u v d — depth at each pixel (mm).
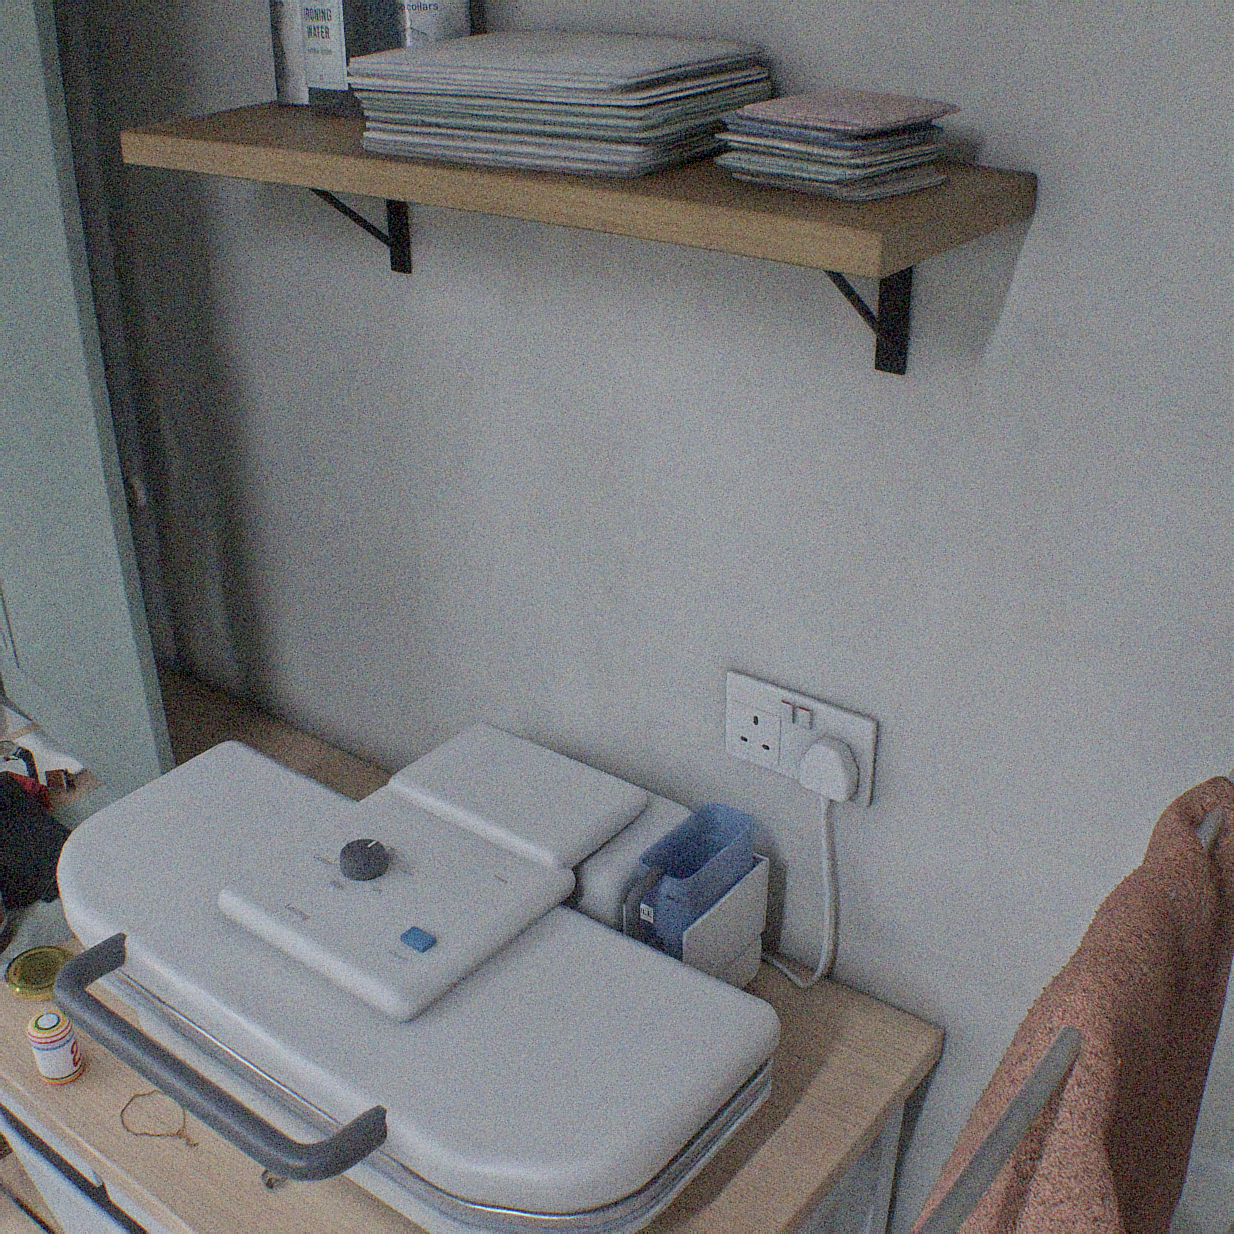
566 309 1228
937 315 1017
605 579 1323
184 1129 1175
